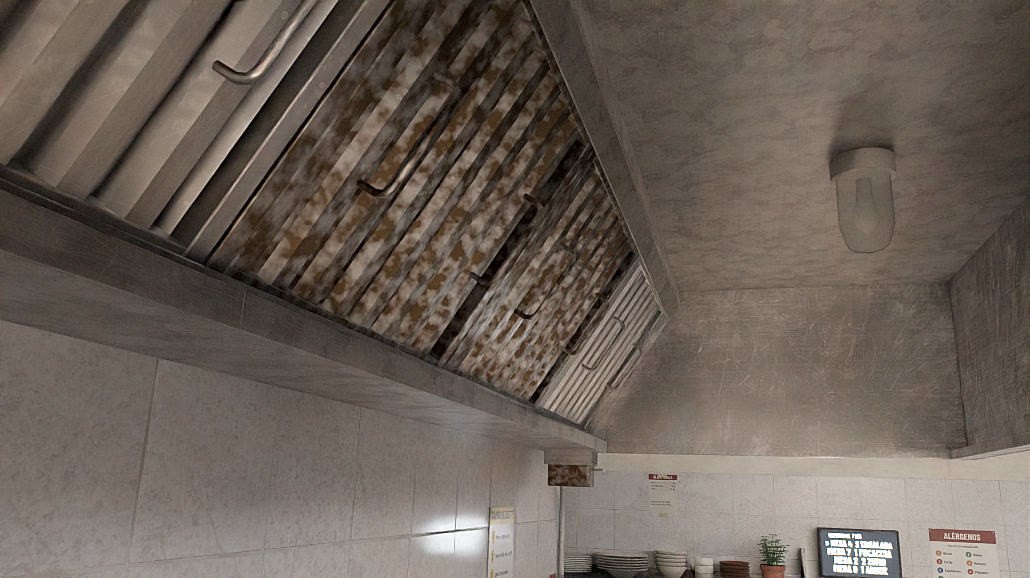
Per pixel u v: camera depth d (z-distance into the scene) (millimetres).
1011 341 1502
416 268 876
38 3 420
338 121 629
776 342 2007
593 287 1414
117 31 471
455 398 985
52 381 600
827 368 1956
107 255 449
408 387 858
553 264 1196
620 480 4098
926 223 1538
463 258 936
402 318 892
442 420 1253
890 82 1029
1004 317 1536
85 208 481
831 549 3671
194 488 750
